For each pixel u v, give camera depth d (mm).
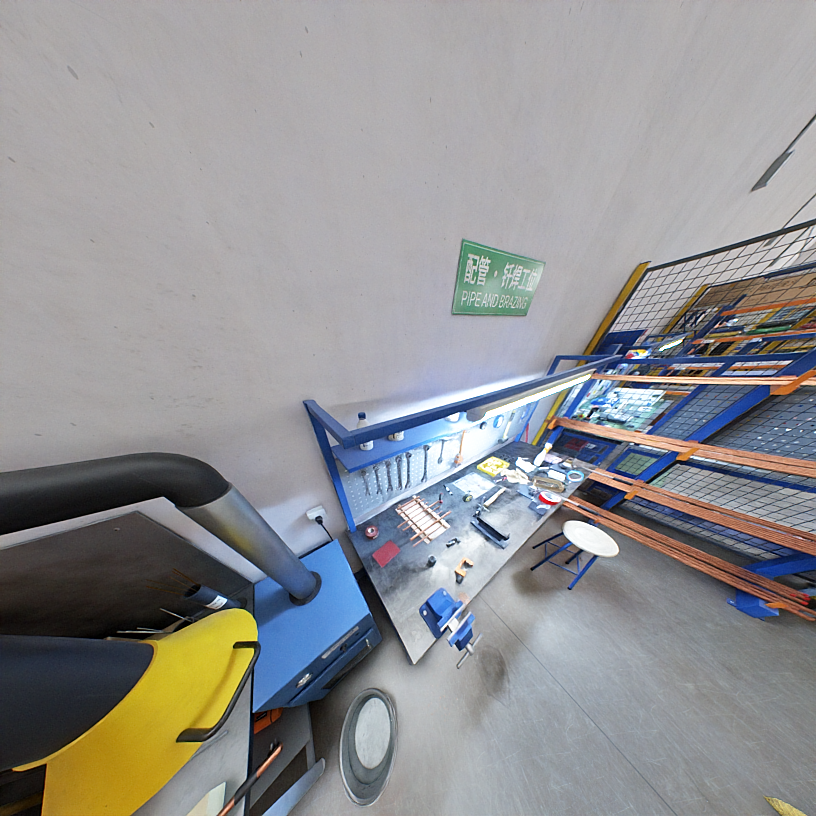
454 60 500
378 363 740
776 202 2780
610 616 1448
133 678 290
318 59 401
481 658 1262
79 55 315
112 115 333
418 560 1000
